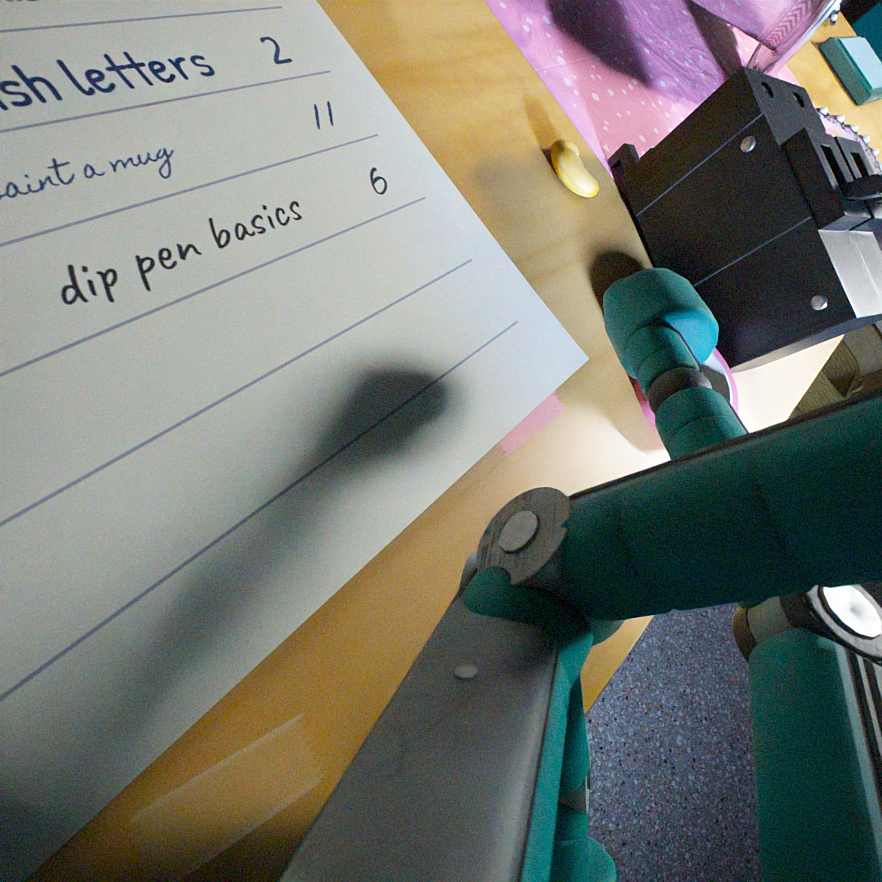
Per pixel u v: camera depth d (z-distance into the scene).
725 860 1.235
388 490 0.126
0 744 0.081
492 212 0.189
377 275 0.145
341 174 0.151
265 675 0.108
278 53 0.154
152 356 0.110
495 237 0.185
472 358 0.152
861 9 1.607
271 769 0.104
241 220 0.130
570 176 0.209
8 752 0.081
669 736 1.274
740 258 0.195
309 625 0.116
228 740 0.102
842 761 0.054
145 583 0.097
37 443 0.096
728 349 0.205
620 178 0.238
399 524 0.124
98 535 0.096
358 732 0.113
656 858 1.152
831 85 0.453
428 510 0.138
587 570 0.052
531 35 0.241
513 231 0.191
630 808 1.162
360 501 0.122
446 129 0.192
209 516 0.106
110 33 0.130
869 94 0.461
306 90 0.155
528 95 0.225
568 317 0.190
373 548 0.119
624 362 0.127
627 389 0.193
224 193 0.131
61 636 0.089
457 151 0.191
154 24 0.137
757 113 0.180
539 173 0.210
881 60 1.272
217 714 0.102
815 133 0.175
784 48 0.284
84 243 0.111
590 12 0.278
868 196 0.167
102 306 0.109
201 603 0.100
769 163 0.181
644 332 0.118
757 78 0.186
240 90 0.143
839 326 0.177
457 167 0.188
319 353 0.129
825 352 0.280
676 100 0.292
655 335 0.115
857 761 0.054
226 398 0.115
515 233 0.191
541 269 0.192
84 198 0.114
